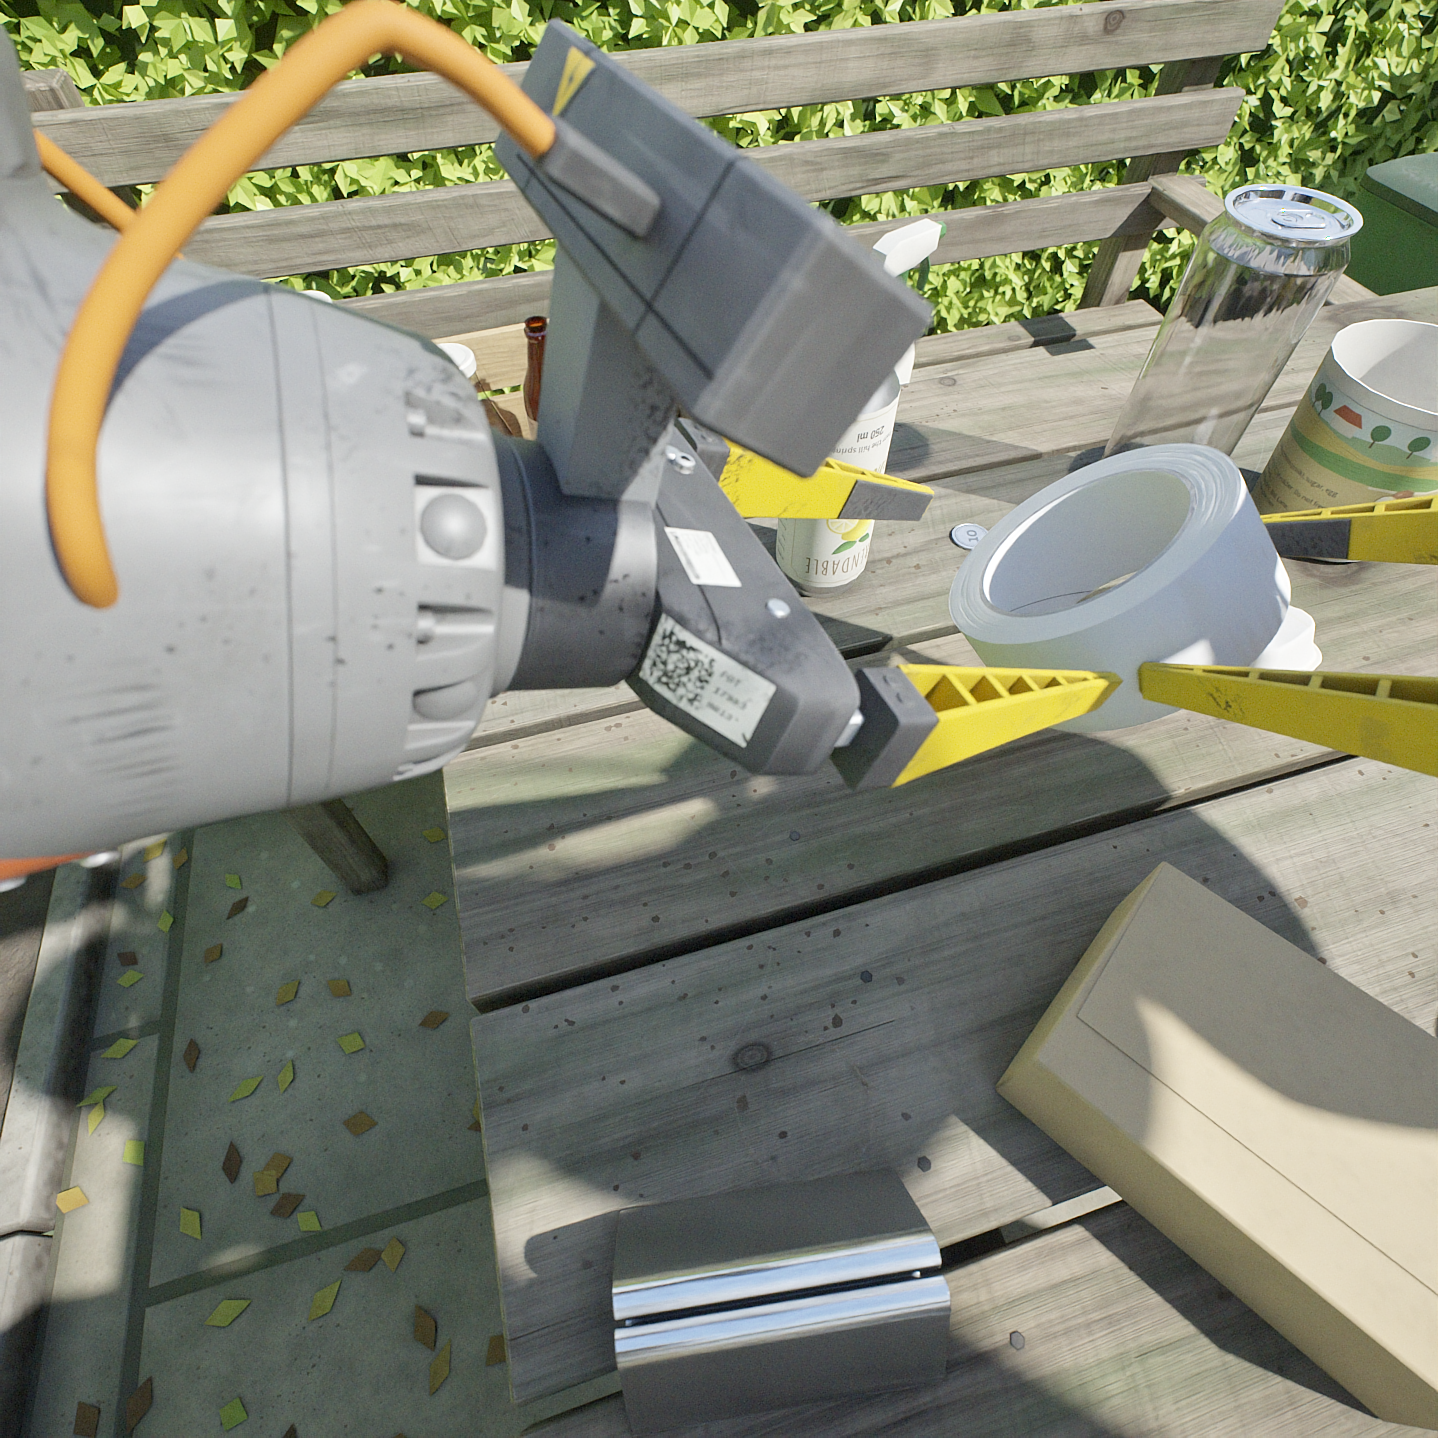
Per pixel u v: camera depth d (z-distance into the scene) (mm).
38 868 139
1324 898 355
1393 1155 251
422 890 1147
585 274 140
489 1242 895
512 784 394
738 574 193
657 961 359
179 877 1163
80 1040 1021
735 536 206
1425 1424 234
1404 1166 250
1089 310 1233
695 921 351
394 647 136
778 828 378
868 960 341
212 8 1149
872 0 1386
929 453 548
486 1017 328
